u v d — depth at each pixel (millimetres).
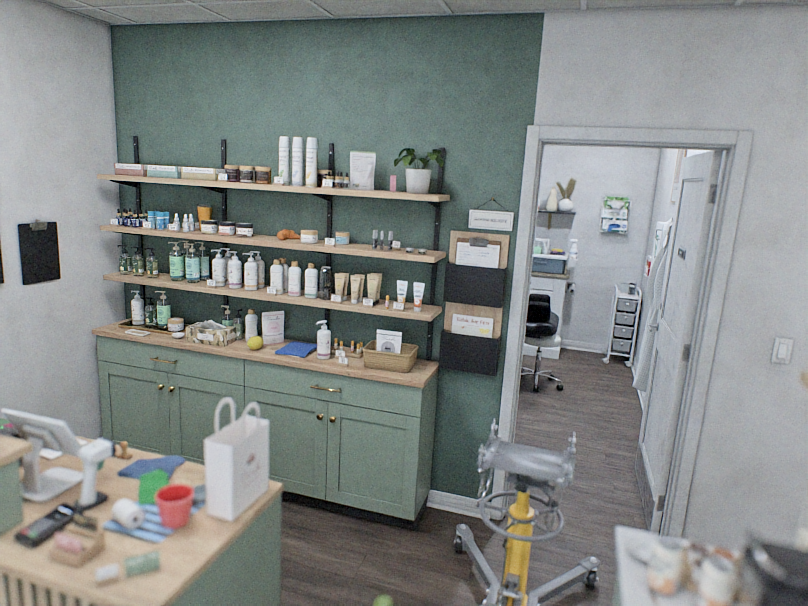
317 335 2990
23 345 2999
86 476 1773
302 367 2933
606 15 2526
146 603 1406
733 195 2498
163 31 3200
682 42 2458
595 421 4530
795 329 2536
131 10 2969
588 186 6154
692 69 2466
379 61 2867
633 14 2494
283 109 3072
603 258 6248
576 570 2611
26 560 1533
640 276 6168
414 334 3090
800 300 2509
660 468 2974
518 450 2339
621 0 2391
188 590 1511
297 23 2958
